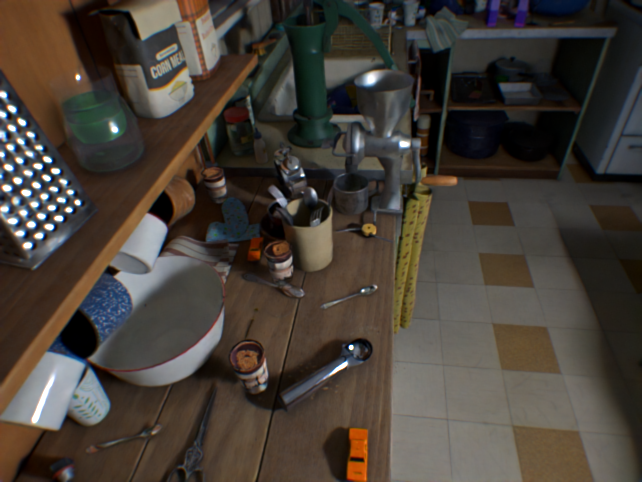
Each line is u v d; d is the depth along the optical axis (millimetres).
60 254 462
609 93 2349
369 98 821
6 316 397
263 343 764
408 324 1664
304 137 1269
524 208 2404
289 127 1373
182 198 729
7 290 424
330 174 1173
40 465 619
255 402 678
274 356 742
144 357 749
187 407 678
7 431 597
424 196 1259
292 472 593
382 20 2225
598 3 2418
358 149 905
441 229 2311
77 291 424
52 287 424
